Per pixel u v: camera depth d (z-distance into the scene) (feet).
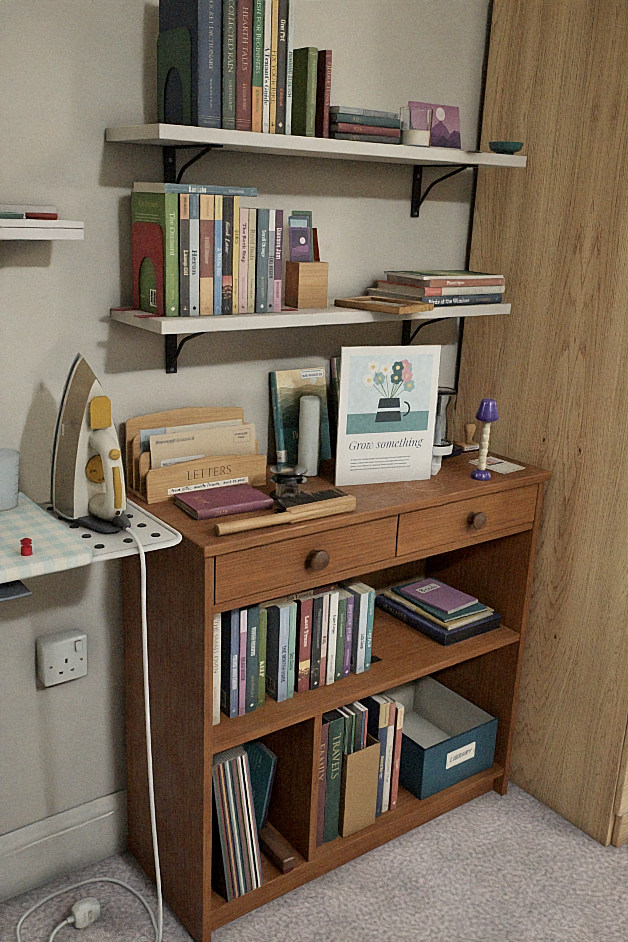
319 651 5.713
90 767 6.035
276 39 4.782
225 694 5.414
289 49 4.847
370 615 5.908
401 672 6.025
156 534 4.652
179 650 5.167
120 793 6.215
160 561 5.204
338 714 5.915
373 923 5.774
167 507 5.248
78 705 5.850
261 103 4.836
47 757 5.814
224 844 5.410
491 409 5.857
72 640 5.553
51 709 5.737
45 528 4.492
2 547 4.235
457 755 6.687
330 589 5.676
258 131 4.868
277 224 5.162
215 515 5.097
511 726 6.883
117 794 6.203
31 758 5.745
